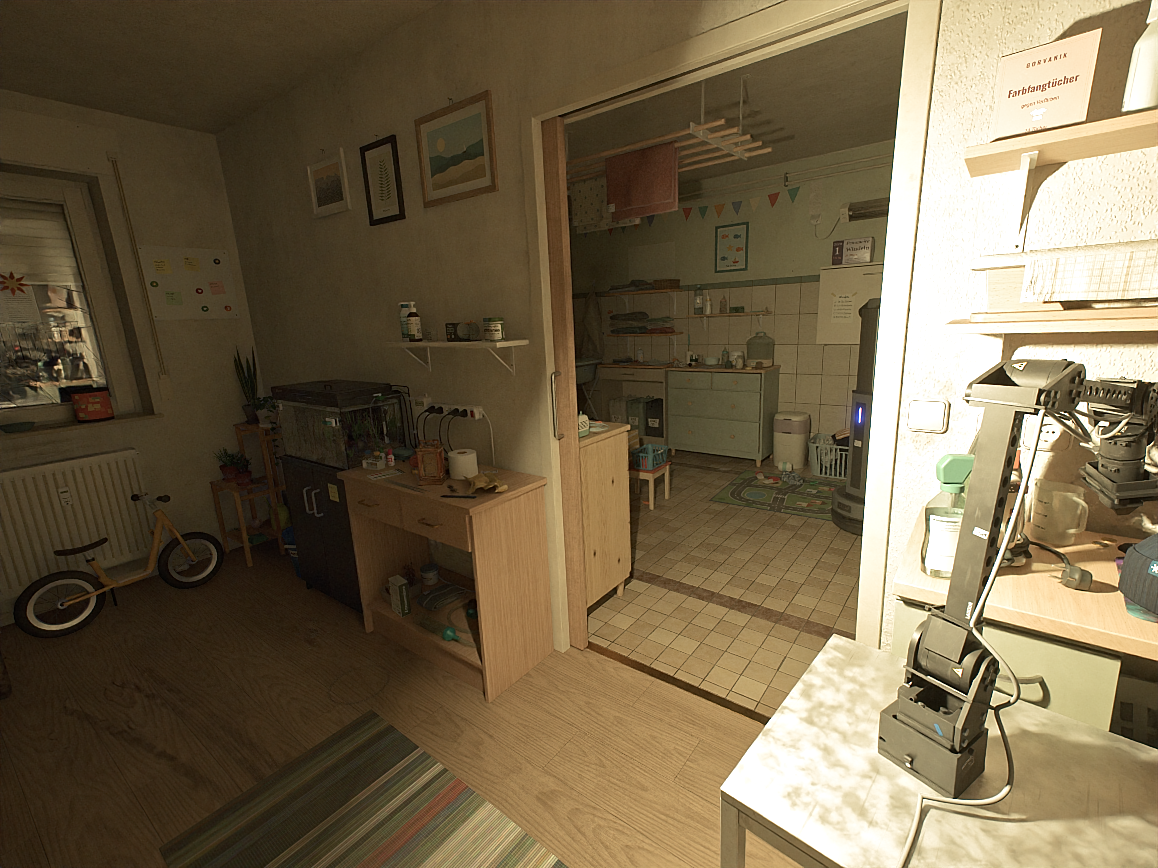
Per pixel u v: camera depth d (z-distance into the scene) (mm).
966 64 1123
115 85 2513
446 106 2022
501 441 2213
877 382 1320
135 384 3151
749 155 2804
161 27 2047
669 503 3860
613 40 1571
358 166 2419
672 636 2305
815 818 694
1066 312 977
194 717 1984
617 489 2469
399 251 2366
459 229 2112
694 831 1459
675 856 1397
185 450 3201
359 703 2001
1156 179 1002
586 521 2296
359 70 2281
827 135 3720
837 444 4227
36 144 2618
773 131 3561
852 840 665
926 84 1157
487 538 1871
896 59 2605
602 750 1733
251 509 3470
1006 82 980
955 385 1238
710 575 2810
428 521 1953
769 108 3139
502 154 1905
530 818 1517
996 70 1098
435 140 2084
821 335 4277
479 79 1900
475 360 2210
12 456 2659
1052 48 937
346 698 2031
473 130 1957
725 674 2057
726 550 3084
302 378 3150
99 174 2804
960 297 1201
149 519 3004
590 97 1640
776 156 4173
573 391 2004
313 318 2934
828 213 4248
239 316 3343
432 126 2079
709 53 1407
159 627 2591
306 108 2569
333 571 2598
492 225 2002
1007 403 689
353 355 2766
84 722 1998
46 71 2371
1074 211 1070
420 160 2143
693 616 2446
